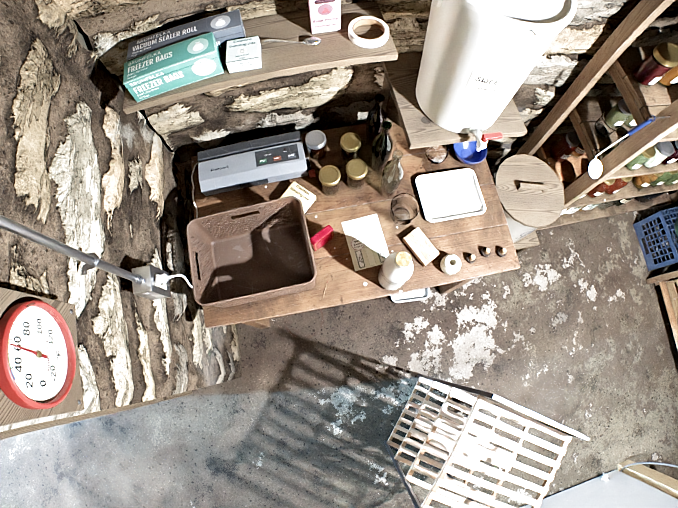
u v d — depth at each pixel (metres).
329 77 1.157
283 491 1.739
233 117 1.290
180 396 1.713
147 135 1.183
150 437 1.810
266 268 1.244
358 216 1.285
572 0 0.588
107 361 0.752
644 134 0.950
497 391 1.838
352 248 1.255
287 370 1.895
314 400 1.855
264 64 0.812
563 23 0.569
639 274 1.965
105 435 1.808
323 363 1.900
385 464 1.765
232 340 1.807
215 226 1.167
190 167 1.515
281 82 1.166
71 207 0.676
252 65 0.796
